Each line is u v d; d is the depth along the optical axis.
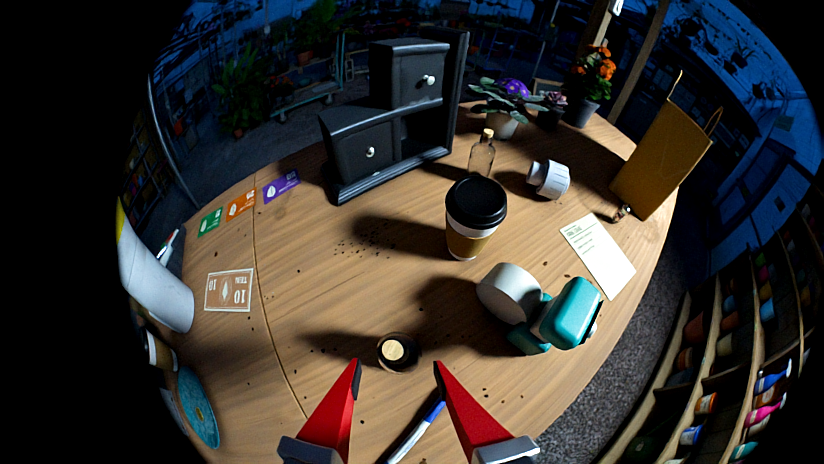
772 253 0.495
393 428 0.158
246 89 1.497
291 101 1.782
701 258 1.864
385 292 0.253
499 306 0.231
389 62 0.228
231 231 0.229
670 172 0.334
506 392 0.206
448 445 0.157
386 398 0.179
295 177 0.324
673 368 0.926
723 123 1.967
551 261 0.324
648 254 0.376
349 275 0.254
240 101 1.412
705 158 2.698
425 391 0.194
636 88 7.159
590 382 0.976
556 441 0.742
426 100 0.315
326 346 0.195
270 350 0.164
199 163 1.235
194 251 0.171
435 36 0.269
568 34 8.142
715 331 0.711
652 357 1.078
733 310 0.708
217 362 0.106
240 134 1.601
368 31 2.291
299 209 0.290
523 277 0.218
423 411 0.179
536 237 0.346
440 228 0.323
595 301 0.177
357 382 0.098
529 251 0.328
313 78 2.786
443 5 3.648
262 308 0.190
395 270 0.272
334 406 0.065
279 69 1.746
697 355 0.849
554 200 0.406
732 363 0.487
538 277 0.304
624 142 0.706
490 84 0.436
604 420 0.814
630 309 0.294
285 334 0.184
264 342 0.166
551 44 8.439
